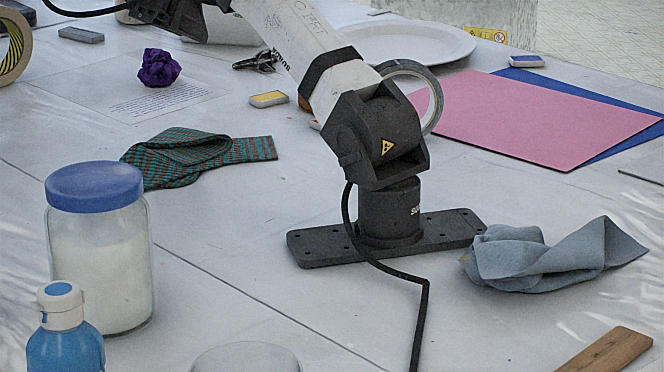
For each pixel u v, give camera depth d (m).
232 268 1.213
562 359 1.056
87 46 1.873
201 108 1.623
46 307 0.827
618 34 4.336
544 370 1.040
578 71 1.742
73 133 1.547
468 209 1.307
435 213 1.298
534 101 1.625
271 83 1.710
